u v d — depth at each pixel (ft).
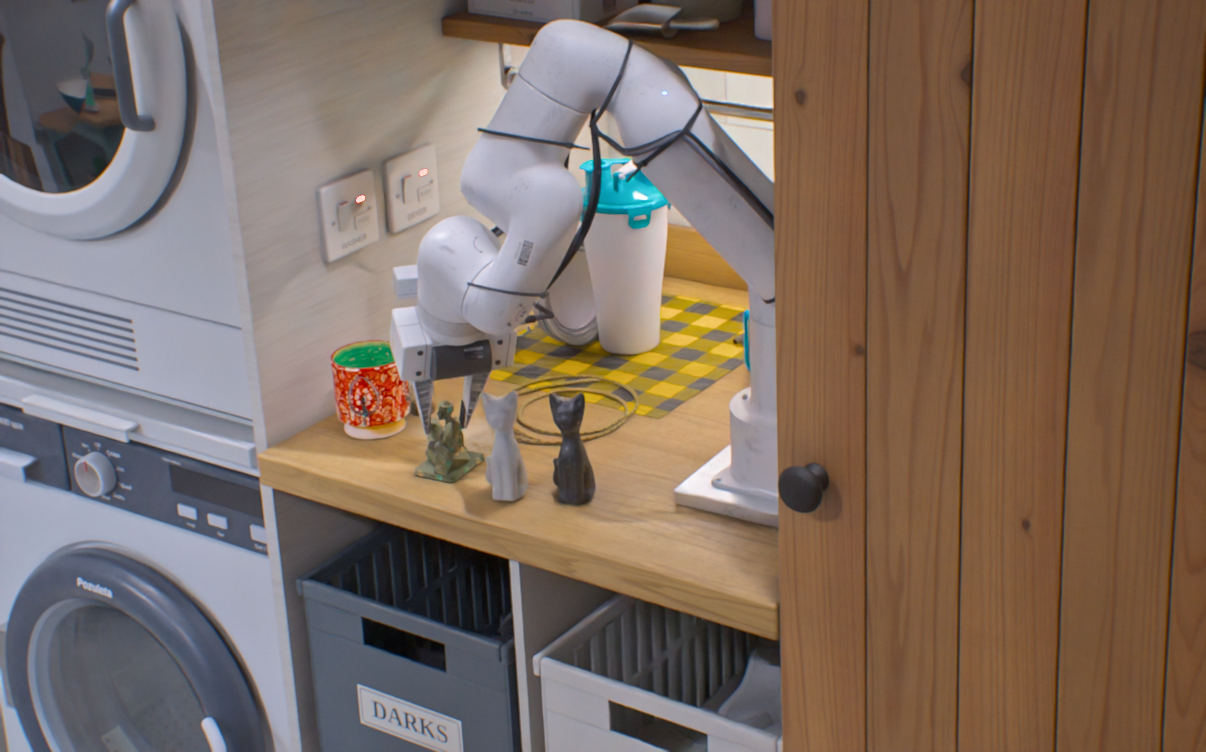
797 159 5.477
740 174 5.908
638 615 7.368
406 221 7.653
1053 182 5.062
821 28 5.298
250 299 7.078
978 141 5.144
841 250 5.493
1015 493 5.434
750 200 5.886
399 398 7.273
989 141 5.126
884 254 5.418
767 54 6.894
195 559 8.085
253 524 7.775
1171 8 4.745
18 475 8.417
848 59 5.282
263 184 7.028
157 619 8.104
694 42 7.102
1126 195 4.962
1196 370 5.013
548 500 6.784
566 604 7.075
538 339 8.122
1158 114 4.847
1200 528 5.153
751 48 6.982
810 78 5.368
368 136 7.432
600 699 6.791
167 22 7.004
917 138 5.242
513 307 6.230
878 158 5.329
